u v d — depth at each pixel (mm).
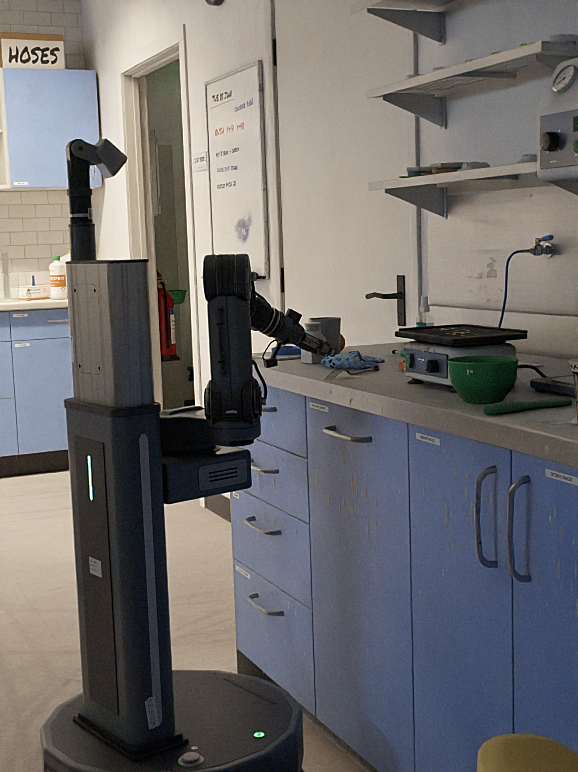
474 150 2901
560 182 2394
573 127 1926
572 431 1658
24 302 5809
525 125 2695
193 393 7867
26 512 5126
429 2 2925
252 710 2293
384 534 2193
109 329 2031
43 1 6286
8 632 3530
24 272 6399
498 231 2826
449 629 1996
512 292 2793
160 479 2084
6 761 2641
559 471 1667
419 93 3024
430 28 2971
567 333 2574
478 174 2525
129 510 2048
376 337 3478
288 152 3962
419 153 3150
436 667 2050
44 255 6435
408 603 2127
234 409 2088
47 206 6413
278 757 2131
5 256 6129
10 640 3457
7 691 3059
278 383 2552
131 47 5561
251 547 2864
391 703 2225
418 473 2051
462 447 1907
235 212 4435
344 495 2342
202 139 4744
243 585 2941
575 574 1651
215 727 2219
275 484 2682
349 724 2413
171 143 7616
